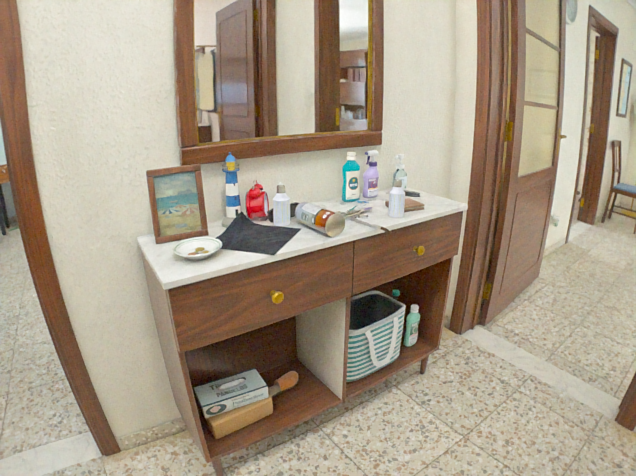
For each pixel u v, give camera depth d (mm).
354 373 1400
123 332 1121
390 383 1622
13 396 1382
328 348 1334
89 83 872
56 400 1405
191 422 1057
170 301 839
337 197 1453
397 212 1212
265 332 1434
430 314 1607
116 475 1102
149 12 898
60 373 1577
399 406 1485
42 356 1678
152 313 1163
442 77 1598
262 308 990
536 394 1462
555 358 1677
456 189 1800
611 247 3020
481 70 1515
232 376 1268
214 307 909
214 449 1102
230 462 1219
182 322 870
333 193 1437
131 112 963
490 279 1906
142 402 1221
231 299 930
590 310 2059
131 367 1166
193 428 1060
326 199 1427
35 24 743
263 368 1480
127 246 1063
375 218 1213
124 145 979
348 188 1366
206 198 1165
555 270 2623
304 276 1039
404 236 1226
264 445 1302
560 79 1990
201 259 921
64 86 836
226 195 1121
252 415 1207
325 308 1297
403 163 1603
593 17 2499
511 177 1711
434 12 1467
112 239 1031
